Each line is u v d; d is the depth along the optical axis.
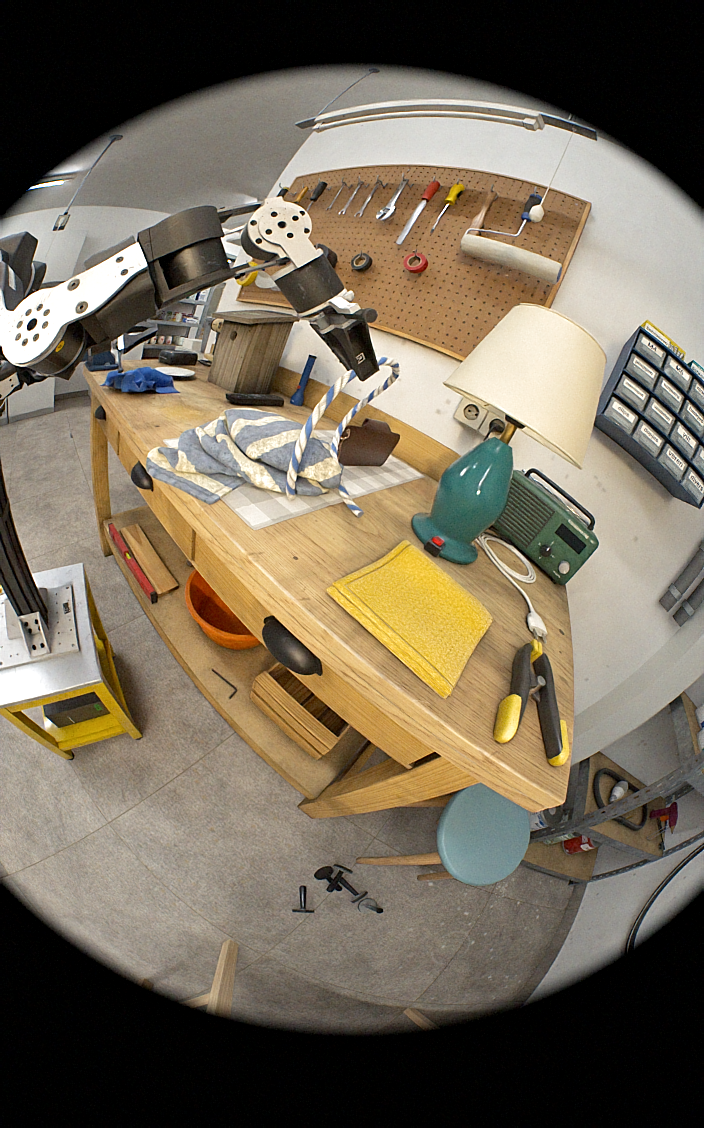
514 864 0.368
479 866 0.369
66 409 1.979
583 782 0.561
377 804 0.417
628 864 0.329
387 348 0.714
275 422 0.434
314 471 0.396
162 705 0.807
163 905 0.256
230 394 0.645
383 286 0.622
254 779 0.751
